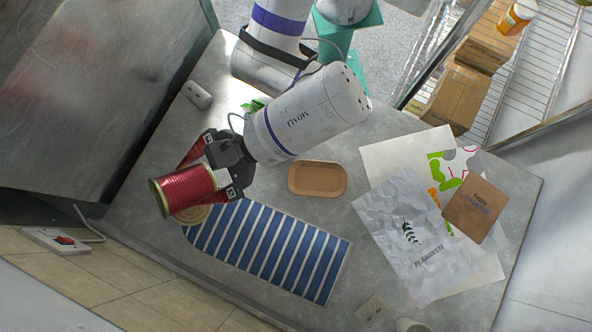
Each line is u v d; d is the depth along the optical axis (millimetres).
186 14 801
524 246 811
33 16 491
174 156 859
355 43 1927
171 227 822
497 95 1436
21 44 481
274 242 785
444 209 830
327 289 766
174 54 832
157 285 610
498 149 1118
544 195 828
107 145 750
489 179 853
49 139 590
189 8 801
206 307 627
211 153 495
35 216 631
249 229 791
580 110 779
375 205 835
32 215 628
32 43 483
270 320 724
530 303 702
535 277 726
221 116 882
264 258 778
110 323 405
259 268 773
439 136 874
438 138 873
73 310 390
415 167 856
